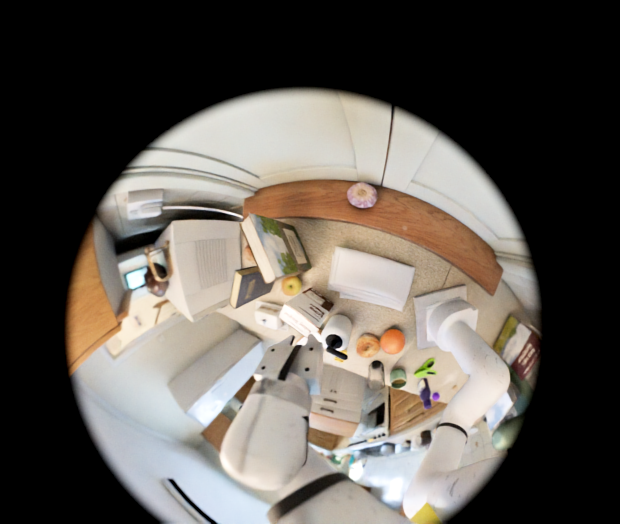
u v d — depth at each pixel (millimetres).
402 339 300
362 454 1149
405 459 753
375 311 361
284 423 89
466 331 137
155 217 162
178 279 263
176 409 1237
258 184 199
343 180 160
